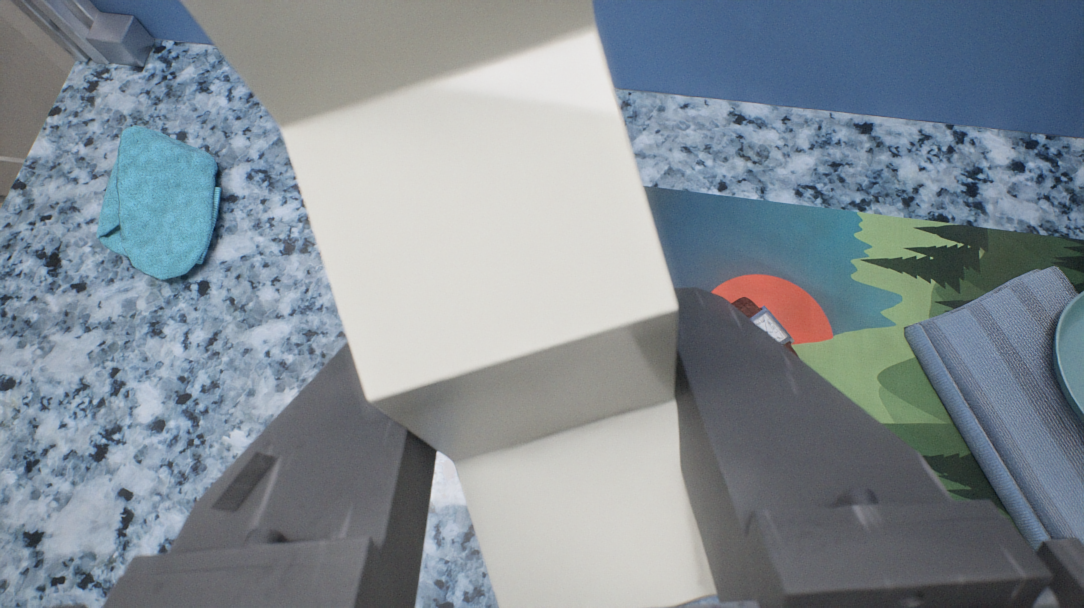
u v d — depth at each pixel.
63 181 0.609
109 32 0.622
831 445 0.106
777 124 0.587
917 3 0.464
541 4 0.087
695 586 0.136
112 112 0.634
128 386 0.536
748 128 0.587
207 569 0.085
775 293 0.529
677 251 0.547
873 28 0.491
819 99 0.576
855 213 0.550
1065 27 0.461
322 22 0.082
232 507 0.101
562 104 0.093
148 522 0.497
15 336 0.557
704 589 0.136
